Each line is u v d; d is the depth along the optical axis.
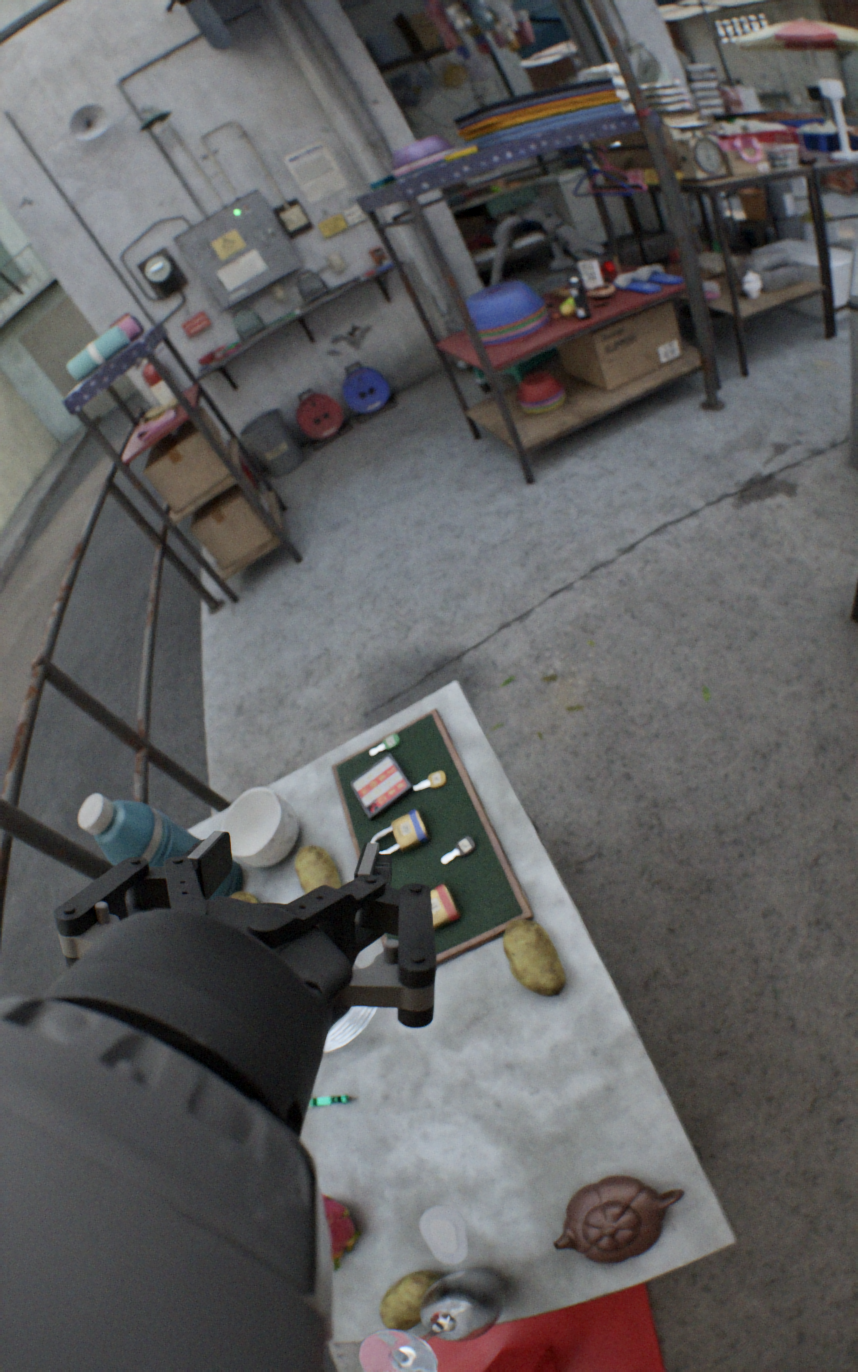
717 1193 0.661
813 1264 0.463
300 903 0.187
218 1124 0.075
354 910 0.199
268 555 2.689
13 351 8.615
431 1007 0.162
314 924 0.180
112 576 3.586
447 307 2.872
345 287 2.644
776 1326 0.400
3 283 7.573
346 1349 0.640
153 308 2.547
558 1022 0.569
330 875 0.785
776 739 1.171
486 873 0.712
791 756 1.130
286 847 0.833
